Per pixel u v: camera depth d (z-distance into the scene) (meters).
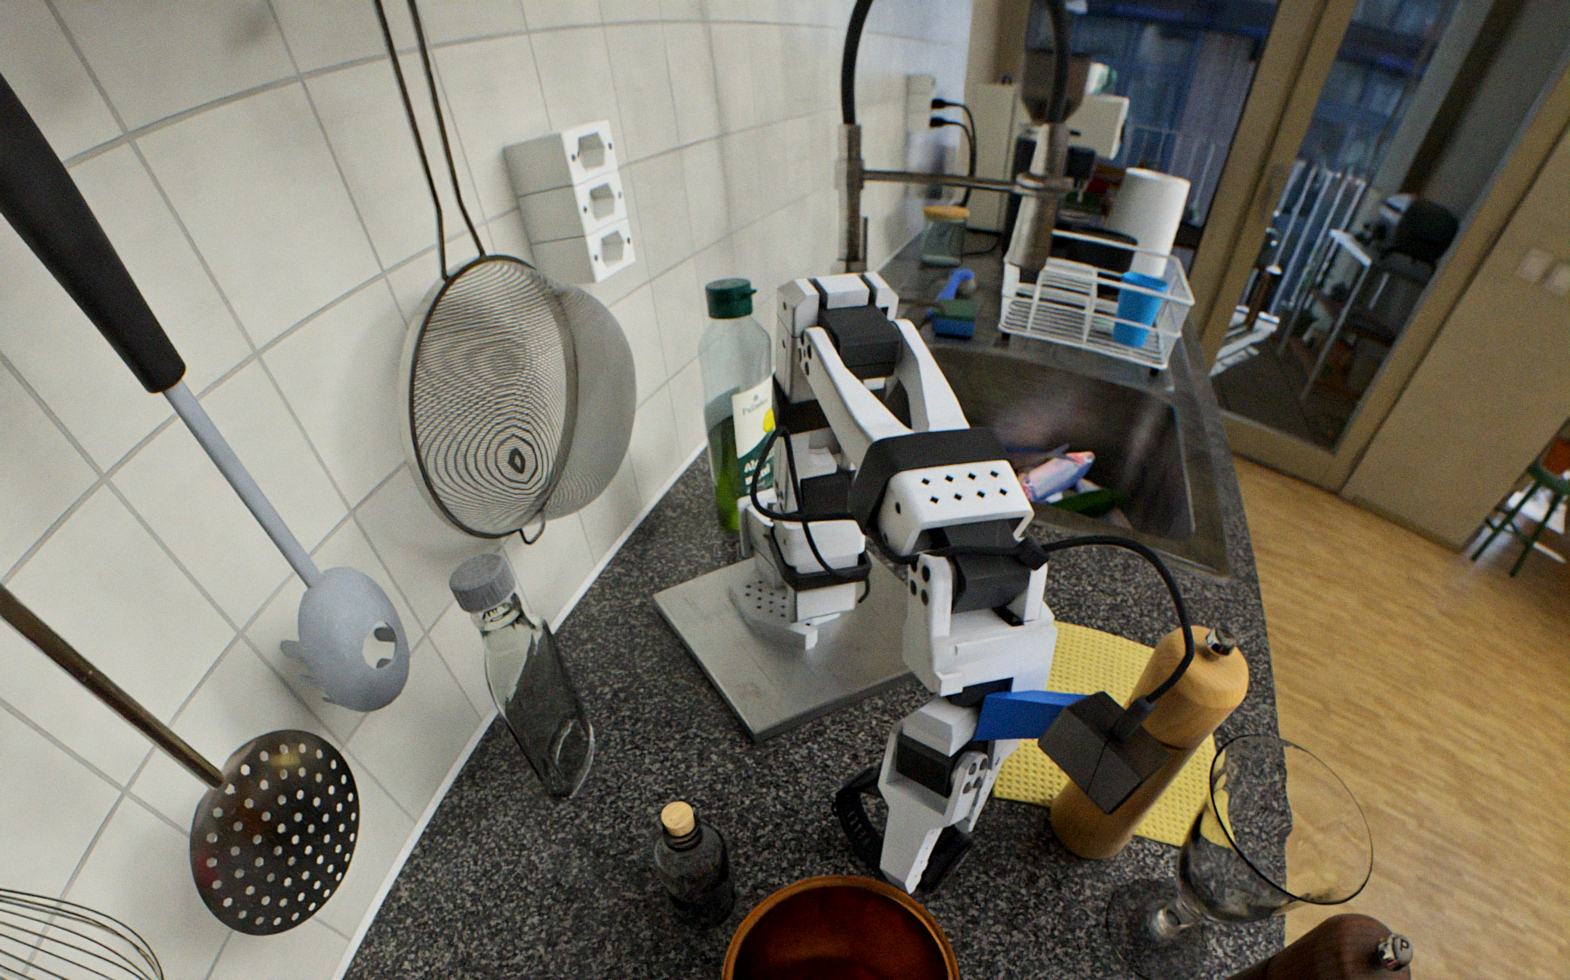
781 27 0.312
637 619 0.492
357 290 0.208
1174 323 0.575
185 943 0.284
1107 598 0.460
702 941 0.388
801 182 0.492
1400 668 1.481
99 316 0.101
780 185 0.462
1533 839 1.233
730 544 0.517
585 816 0.428
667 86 0.270
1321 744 1.405
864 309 0.203
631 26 0.214
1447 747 1.366
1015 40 0.918
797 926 0.297
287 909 0.282
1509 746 1.346
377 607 0.255
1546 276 0.755
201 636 0.234
